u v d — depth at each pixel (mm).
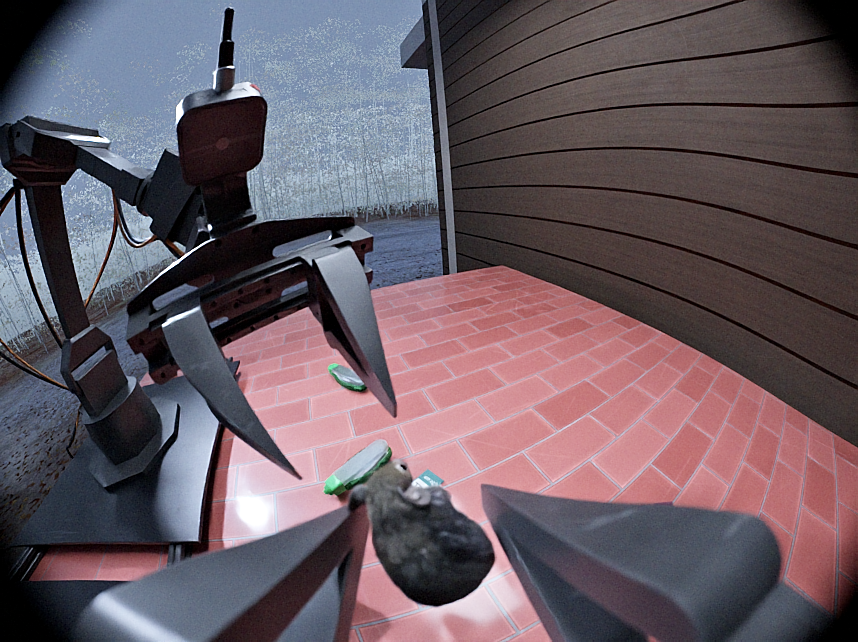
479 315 632
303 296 155
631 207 546
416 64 1395
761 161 208
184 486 202
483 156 1023
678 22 192
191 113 65
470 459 292
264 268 126
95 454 181
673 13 186
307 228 150
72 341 144
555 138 678
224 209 120
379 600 152
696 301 447
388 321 638
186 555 139
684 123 326
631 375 386
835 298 138
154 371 94
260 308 139
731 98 202
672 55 254
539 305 661
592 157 594
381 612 142
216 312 131
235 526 197
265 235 132
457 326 591
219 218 119
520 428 326
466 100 982
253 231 130
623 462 251
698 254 416
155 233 145
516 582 161
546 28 482
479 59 798
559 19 427
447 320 620
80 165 88
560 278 851
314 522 54
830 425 142
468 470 279
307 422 355
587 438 294
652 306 565
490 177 1029
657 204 476
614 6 278
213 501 218
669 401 316
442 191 1430
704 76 224
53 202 95
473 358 478
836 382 139
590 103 518
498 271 943
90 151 90
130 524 128
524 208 912
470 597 154
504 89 768
